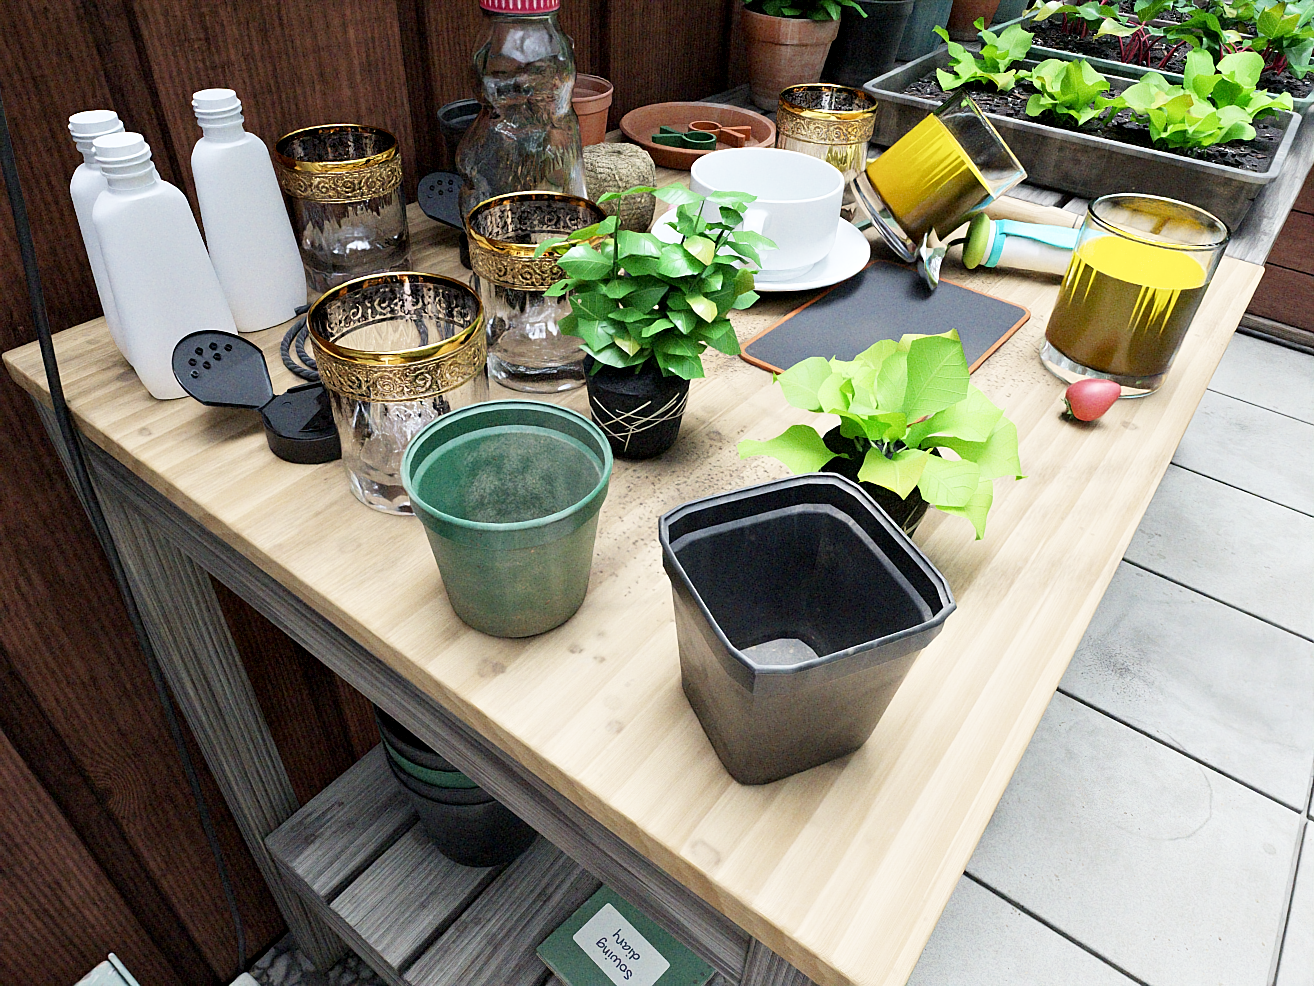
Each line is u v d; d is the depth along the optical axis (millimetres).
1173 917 1094
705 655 295
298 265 553
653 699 344
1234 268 685
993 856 1148
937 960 1044
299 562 394
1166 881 1130
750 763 303
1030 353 567
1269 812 1213
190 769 664
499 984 727
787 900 285
